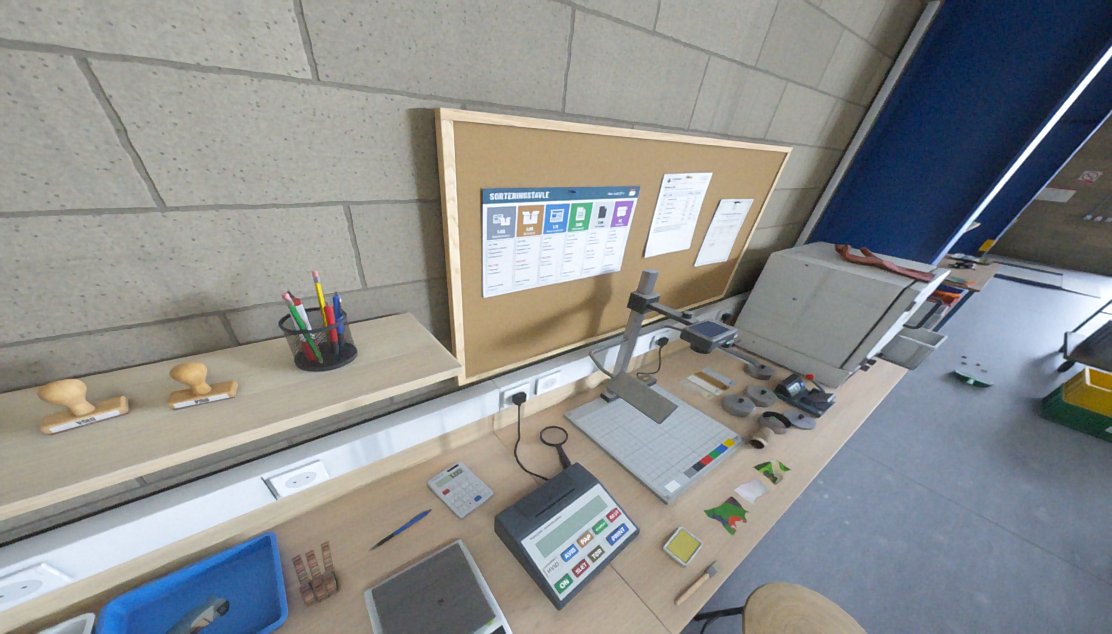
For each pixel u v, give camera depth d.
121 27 0.372
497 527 0.808
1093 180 6.597
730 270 1.508
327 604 0.699
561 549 0.769
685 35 0.777
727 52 0.874
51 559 0.556
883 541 1.673
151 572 0.704
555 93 0.680
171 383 0.497
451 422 0.938
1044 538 1.747
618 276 1.068
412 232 0.666
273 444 0.739
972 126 1.471
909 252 1.730
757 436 1.174
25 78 0.356
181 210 0.472
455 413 0.927
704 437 1.158
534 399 1.170
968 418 2.552
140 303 0.499
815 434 1.230
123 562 0.659
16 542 0.557
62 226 0.421
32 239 0.414
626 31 0.694
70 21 0.354
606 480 1.001
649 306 1.025
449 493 0.916
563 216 0.815
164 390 0.484
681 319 0.955
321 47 0.465
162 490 0.658
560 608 0.705
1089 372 2.638
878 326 1.284
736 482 1.027
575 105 0.717
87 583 0.642
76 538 0.568
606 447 1.090
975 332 3.928
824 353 1.443
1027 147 1.329
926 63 1.512
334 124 0.515
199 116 0.436
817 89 1.194
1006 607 1.457
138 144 0.421
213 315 0.556
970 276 3.380
